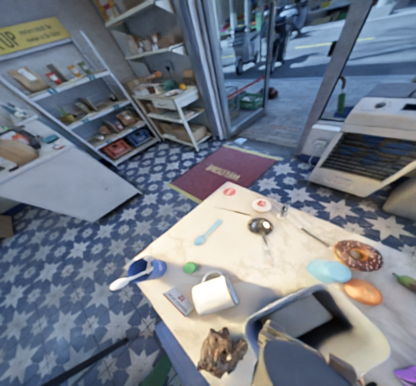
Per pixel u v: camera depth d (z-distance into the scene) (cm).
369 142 93.9
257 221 55.3
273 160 171.1
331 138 126.5
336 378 9.8
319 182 130.3
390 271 39.4
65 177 116.4
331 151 103.5
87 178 127.5
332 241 46.7
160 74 171.1
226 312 40.8
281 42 326.7
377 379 29.5
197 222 60.9
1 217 192.7
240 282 44.6
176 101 149.4
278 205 58.5
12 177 96.7
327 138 128.4
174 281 48.4
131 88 189.7
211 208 64.0
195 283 46.8
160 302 45.4
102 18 162.2
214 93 165.5
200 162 196.3
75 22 152.4
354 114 76.9
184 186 173.0
